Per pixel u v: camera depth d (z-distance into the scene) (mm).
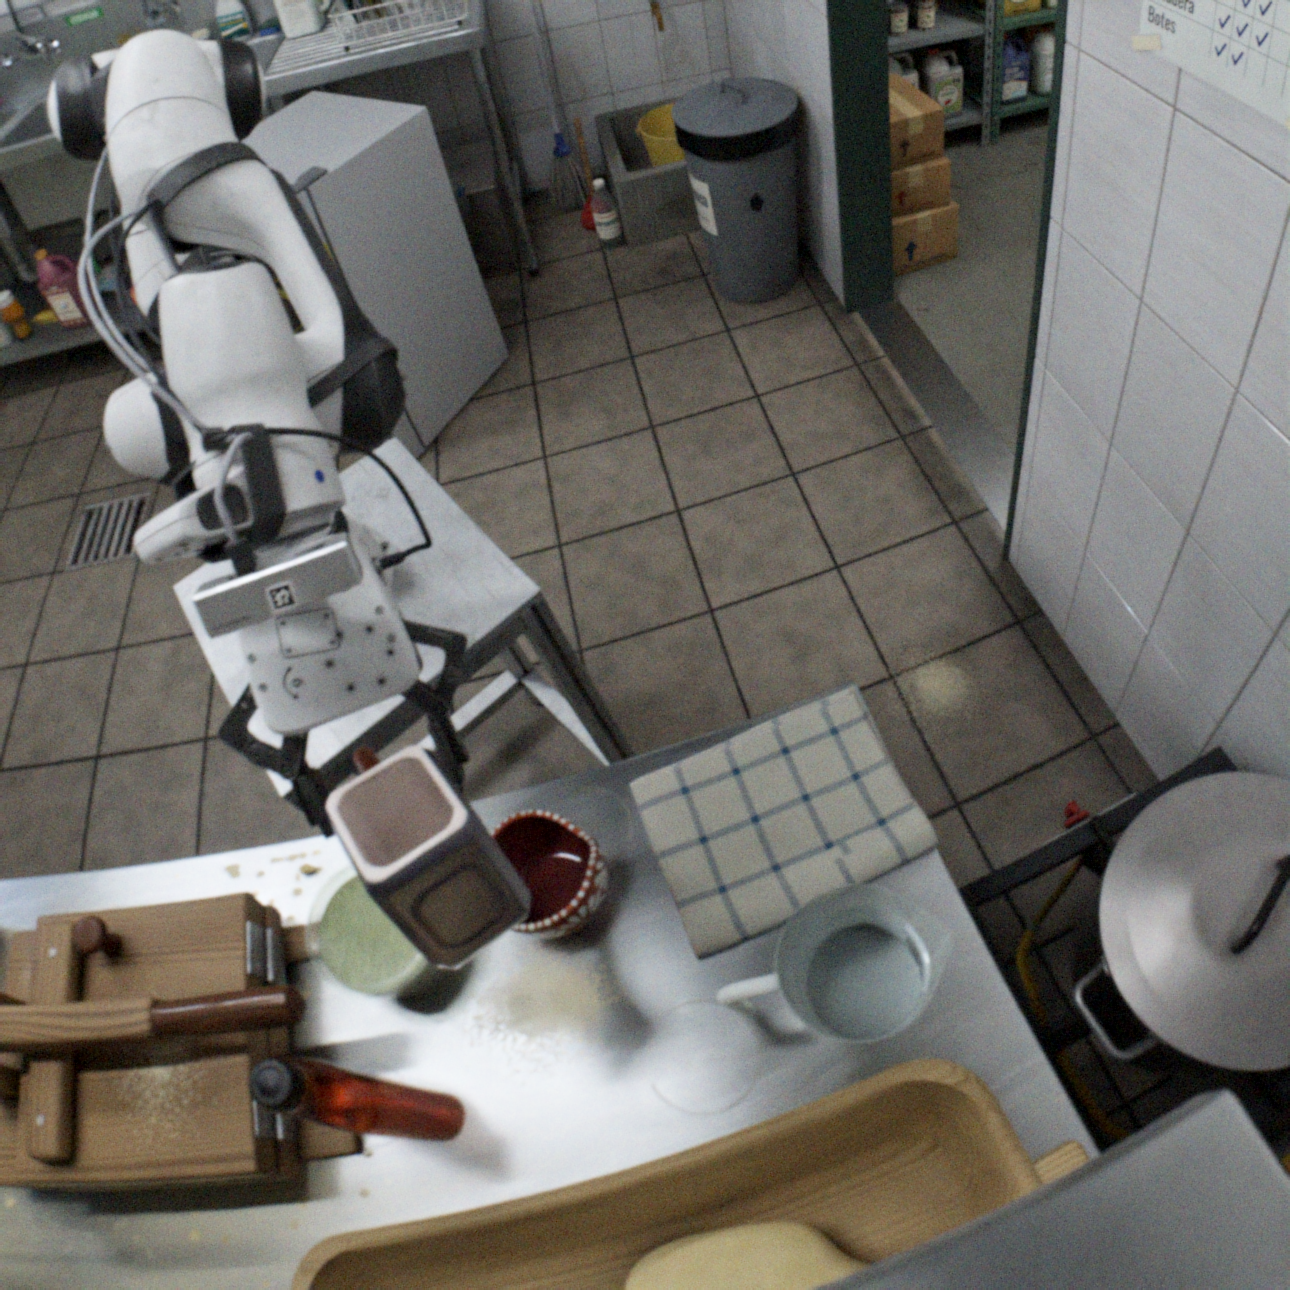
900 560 1833
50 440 2039
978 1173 361
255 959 441
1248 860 661
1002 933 1134
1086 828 953
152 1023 340
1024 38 3677
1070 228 1284
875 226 2466
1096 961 669
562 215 3117
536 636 949
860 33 2150
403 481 1071
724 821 636
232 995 376
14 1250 201
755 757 688
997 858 1252
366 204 1845
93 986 376
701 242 2941
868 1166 386
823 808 647
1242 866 657
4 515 1767
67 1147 259
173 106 569
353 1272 256
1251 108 872
